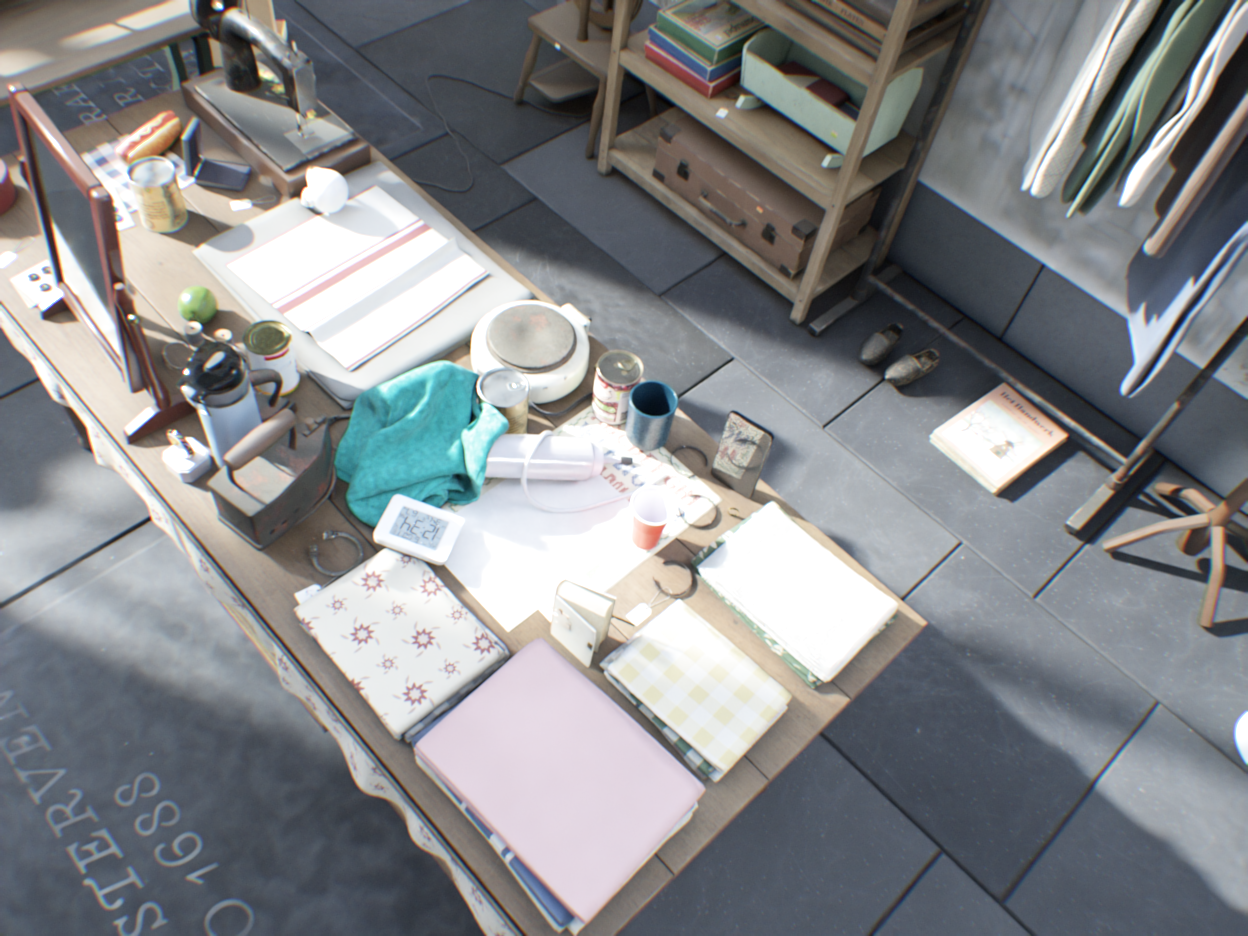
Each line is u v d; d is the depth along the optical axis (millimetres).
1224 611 2613
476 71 3601
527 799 1343
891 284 3183
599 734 1400
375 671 1471
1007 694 2426
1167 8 1938
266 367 1702
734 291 3102
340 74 3520
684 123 3104
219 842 2075
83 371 1761
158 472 1661
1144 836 2261
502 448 1626
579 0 3242
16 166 2029
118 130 2116
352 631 1504
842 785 2263
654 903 2087
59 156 1437
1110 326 2799
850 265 3066
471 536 1646
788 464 2750
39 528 2437
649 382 1727
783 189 2972
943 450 2820
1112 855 2230
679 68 2906
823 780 2266
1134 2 1906
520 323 1811
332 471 1658
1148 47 1986
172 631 2321
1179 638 2555
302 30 3641
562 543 1654
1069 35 2388
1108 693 2452
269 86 2143
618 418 1782
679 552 1666
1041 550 2668
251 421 1556
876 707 2376
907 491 2736
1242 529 2573
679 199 3163
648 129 3344
